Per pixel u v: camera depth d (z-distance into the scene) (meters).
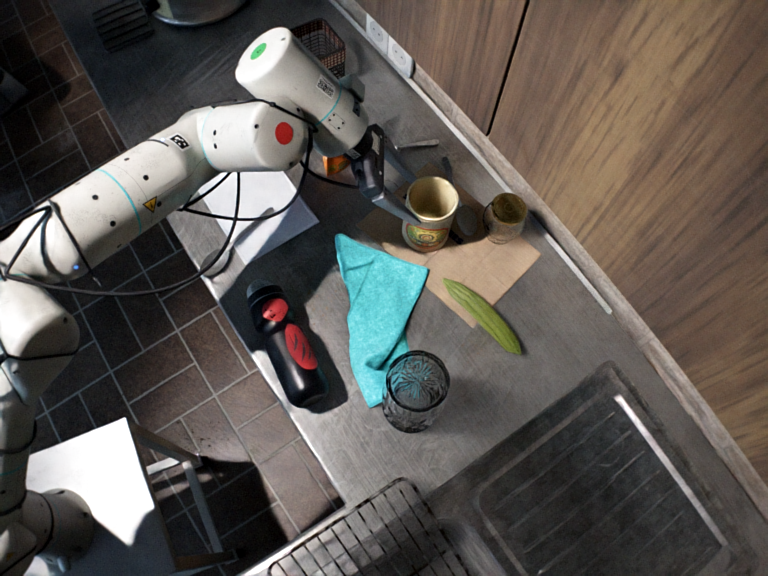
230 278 1.132
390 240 1.165
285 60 0.758
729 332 0.386
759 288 0.340
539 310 1.123
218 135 0.790
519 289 1.138
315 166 1.229
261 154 0.759
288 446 1.897
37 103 2.398
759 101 0.272
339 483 0.998
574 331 1.109
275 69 0.757
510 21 0.415
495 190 1.219
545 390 1.066
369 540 0.960
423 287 1.135
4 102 2.360
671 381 1.071
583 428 1.045
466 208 1.178
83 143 2.316
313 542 0.960
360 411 1.045
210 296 2.080
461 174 1.231
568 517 0.983
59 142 2.318
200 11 1.329
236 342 2.021
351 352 1.071
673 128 0.339
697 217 0.361
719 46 0.276
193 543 1.773
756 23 0.247
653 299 0.447
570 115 0.419
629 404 1.056
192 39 1.362
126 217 0.731
